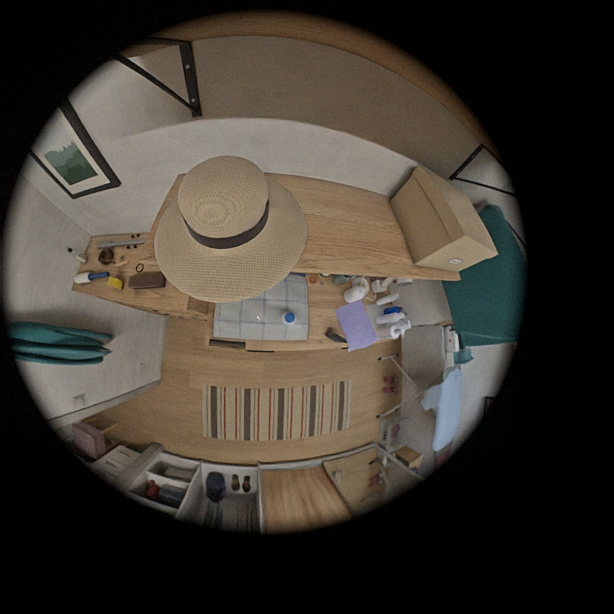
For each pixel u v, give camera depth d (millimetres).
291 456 1081
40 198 278
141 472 558
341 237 326
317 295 874
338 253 309
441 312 504
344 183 408
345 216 353
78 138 181
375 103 182
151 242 295
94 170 289
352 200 380
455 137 160
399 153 272
